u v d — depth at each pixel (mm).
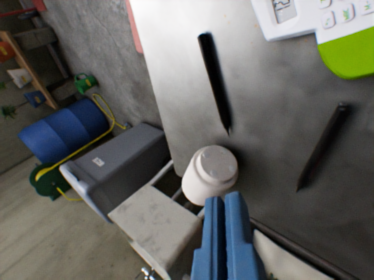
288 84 214
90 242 1807
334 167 236
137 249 1583
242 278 102
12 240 1936
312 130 227
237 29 215
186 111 355
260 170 321
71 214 2065
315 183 267
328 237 311
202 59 267
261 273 107
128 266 1608
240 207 137
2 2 2211
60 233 1918
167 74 330
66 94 2534
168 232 1174
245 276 102
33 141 2260
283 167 286
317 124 220
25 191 2411
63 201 2210
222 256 124
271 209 362
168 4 252
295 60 197
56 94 2447
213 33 236
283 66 207
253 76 235
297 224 340
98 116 2692
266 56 212
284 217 352
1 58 2008
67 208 2130
